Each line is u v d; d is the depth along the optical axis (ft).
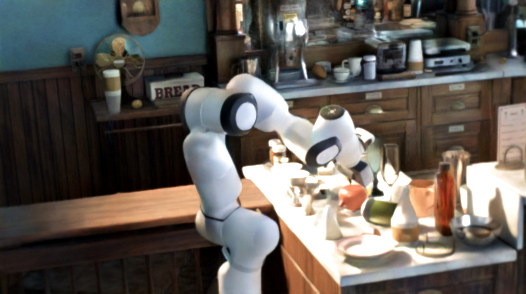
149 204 10.340
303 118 8.785
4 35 16.049
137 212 10.099
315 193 9.693
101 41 15.851
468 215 8.987
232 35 16.408
